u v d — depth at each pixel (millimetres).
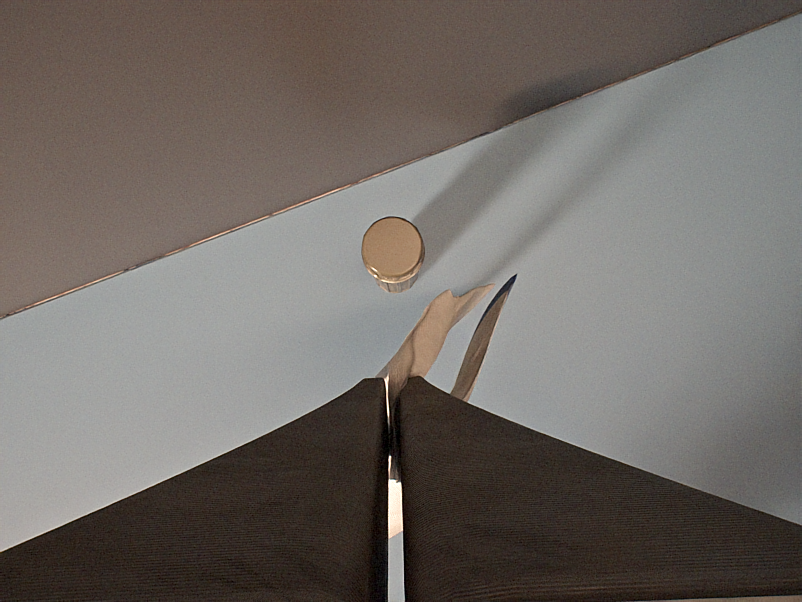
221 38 190
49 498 366
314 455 59
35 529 364
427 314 114
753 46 384
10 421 370
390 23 218
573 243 375
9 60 166
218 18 181
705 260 373
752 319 369
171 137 239
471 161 380
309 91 244
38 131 202
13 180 226
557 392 367
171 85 205
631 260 373
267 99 238
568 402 366
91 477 366
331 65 231
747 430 364
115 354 373
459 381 130
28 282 335
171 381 371
